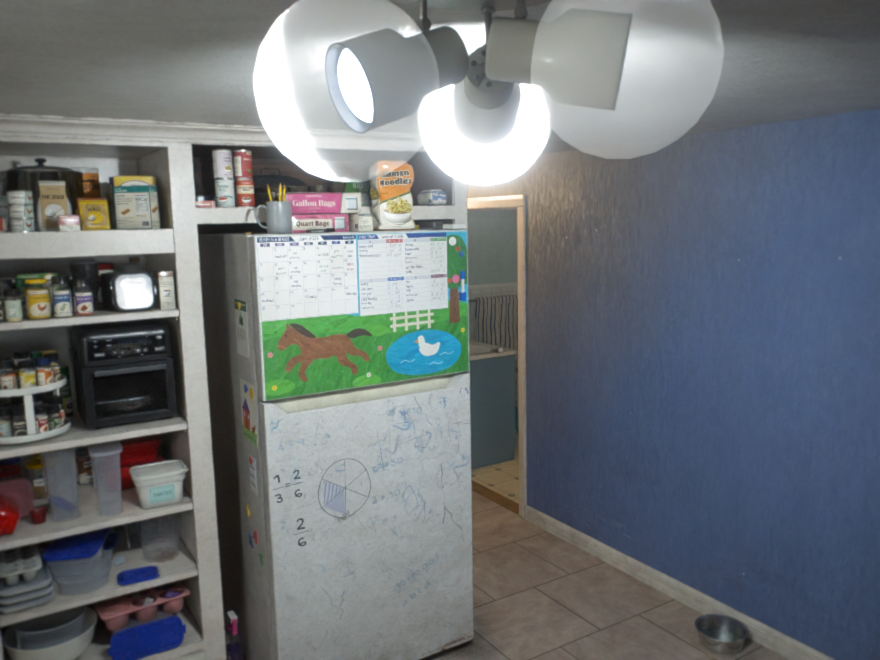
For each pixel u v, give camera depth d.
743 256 3.001
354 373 2.658
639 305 3.505
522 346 4.281
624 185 3.515
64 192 2.490
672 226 3.294
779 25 1.375
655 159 3.341
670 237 3.310
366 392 2.748
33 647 2.660
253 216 2.673
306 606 2.661
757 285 2.959
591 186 3.704
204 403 2.656
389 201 2.766
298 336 2.529
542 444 4.235
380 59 0.887
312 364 2.568
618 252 3.589
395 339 2.731
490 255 6.189
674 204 3.273
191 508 2.674
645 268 3.452
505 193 4.310
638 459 3.604
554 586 3.614
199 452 2.666
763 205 2.903
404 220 2.793
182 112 2.274
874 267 2.564
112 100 2.033
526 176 4.132
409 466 2.826
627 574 3.720
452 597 3.006
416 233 2.725
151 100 2.046
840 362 2.698
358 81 0.908
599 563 3.844
